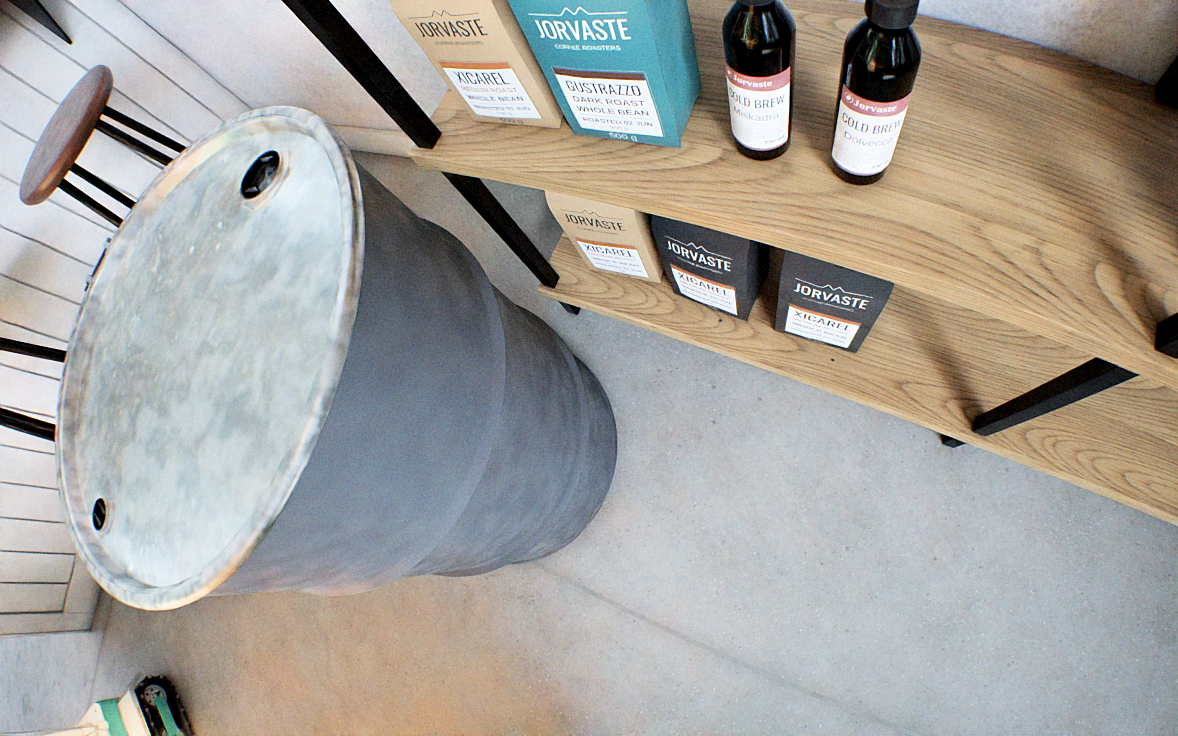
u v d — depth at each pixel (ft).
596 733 2.851
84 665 4.557
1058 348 2.170
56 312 3.698
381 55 3.099
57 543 4.142
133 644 4.309
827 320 2.243
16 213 3.117
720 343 2.767
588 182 1.629
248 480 1.108
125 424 1.353
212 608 4.029
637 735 2.779
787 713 2.563
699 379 3.218
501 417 1.715
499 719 3.047
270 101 4.457
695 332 2.825
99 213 2.770
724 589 2.862
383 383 1.211
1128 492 1.885
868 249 1.302
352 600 3.590
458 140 1.864
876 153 1.195
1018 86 1.251
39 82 2.896
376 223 1.241
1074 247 1.108
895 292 2.528
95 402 1.458
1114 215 1.079
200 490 1.159
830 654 2.580
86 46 3.109
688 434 3.156
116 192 3.168
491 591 3.287
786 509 2.868
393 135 4.180
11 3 2.433
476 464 1.669
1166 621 1.933
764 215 1.419
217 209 1.445
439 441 1.475
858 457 2.807
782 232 1.393
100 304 1.602
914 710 2.342
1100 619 2.097
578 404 2.624
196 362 1.283
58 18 2.804
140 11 3.301
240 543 0.990
